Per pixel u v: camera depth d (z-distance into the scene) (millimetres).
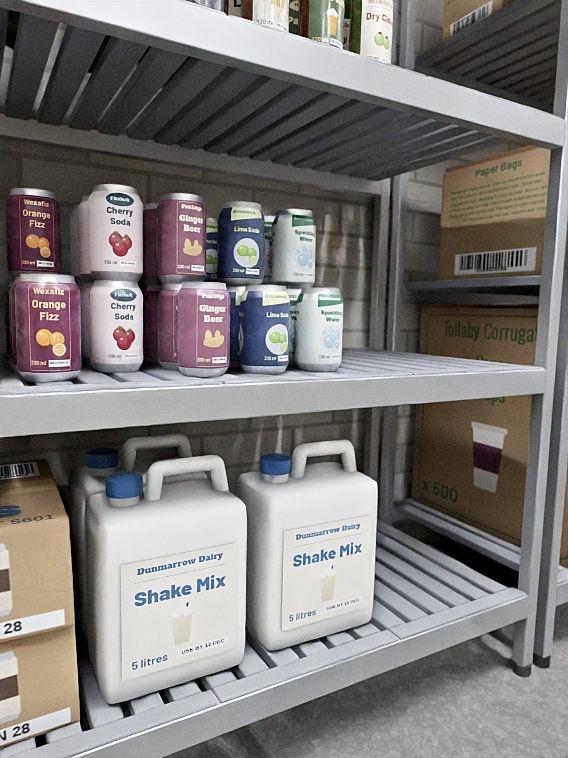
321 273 1277
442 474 1344
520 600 958
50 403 547
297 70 639
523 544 976
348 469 868
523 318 1132
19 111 859
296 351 774
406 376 773
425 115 760
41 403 543
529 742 838
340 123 879
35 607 597
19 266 708
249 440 1232
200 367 666
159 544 665
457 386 825
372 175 1221
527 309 1123
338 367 856
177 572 678
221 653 723
